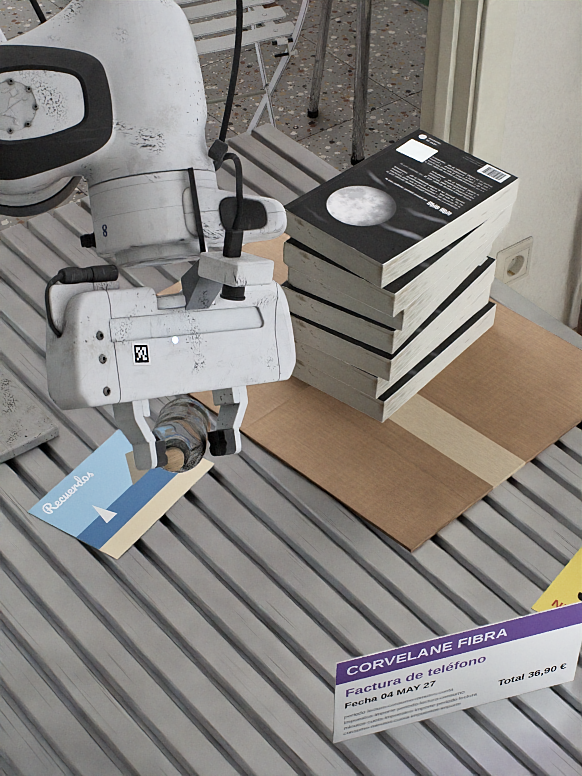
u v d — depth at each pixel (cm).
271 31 294.4
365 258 139.6
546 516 141.9
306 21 388.2
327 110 355.7
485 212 147.5
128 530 139.8
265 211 103.2
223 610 132.9
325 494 143.7
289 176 184.2
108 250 103.4
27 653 130.7
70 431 151.7
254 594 134.4
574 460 147.6
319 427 150.1
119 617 132.2
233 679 127.3
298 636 130.8
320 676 129.2
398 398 151.2
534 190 253.5
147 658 129.1
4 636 130.5
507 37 226.3
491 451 147.8
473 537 139.8
